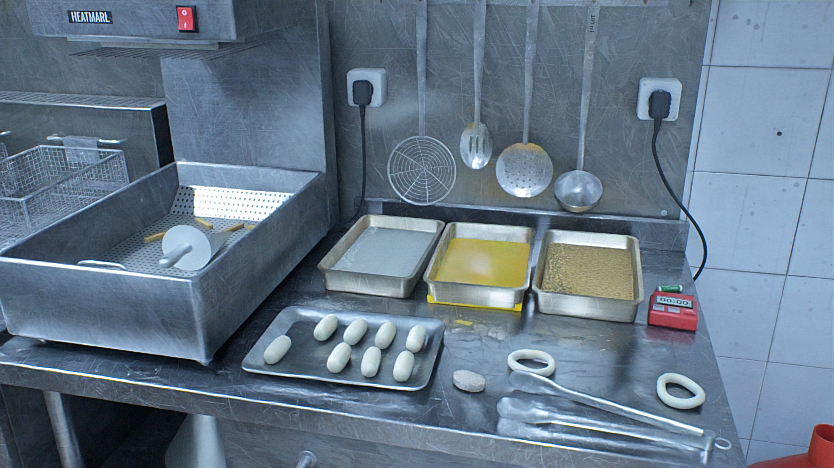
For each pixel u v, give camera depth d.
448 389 0.945
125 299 0.964
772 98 1.242
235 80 1.345
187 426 1.277
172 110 1.403
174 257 1.075
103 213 1.226
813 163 1.267
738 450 0.827
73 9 1.015
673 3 1.221
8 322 1.036
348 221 1.488
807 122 1.243
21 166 1.413
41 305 1.007
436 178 1.409
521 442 0.848
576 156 1.363
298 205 1.247
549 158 1.323
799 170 1.277
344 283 1.200
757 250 1.350
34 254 1.076
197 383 0.963
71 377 0.991
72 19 1.021
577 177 1.343
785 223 1.319
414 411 0.901
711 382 0.956
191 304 0.940
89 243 1.197
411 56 1.366
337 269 1.247
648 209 1.369
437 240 1.367
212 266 0.968
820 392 1.429
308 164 1.376
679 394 0.931
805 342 1.397
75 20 1.020
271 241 1.147
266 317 1.132
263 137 1.378
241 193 1.415
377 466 0.934
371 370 0.955
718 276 1.388
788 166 1.279
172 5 0.976
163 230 1.334
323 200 1.369
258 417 0.935
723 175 1.312
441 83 1.372
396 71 1.385
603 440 0.846
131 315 0.973
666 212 1.361
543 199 1.412
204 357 0.973
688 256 1.387
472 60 1.341
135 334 0.984
